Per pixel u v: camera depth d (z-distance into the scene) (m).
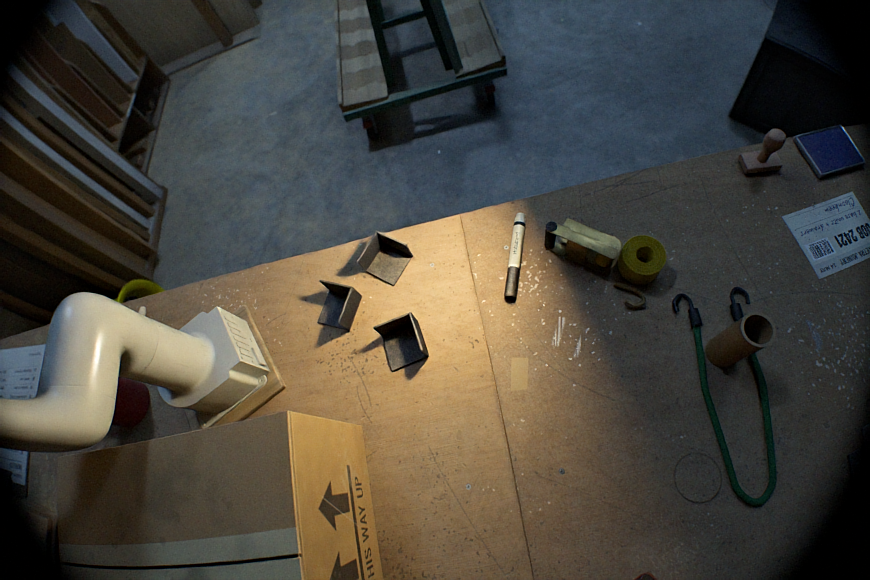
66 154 1.624
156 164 2.368
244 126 2.294
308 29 2.542
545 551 0.466
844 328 0.472
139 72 2.412
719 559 0.417
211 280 0.742
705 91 1.700
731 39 1.782
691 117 1.665
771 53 1.285
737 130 1.592
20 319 1.923
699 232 0.572
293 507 0.360
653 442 0.485
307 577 0.340
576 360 0.545
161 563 0.363
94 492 0.409
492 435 0.533
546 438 0.516
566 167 1.706
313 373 0.624
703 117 1.652
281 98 2.314
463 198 1.762
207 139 2.334
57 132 1.792
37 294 1.871
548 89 1.893
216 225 2.038
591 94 1.827
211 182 2.174
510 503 0.496
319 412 0.598
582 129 1.762
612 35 1.945
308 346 0.644
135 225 1.965
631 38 1.911
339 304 0.656
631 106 1.753
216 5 2.506
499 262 0.626
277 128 2.217
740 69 1.705
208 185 2.171
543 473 0.501
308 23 2.571
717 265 0.548
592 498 0.477
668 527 0.445
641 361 0.525
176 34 2.620
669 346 0.524
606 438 0.500
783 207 0.555
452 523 0.502
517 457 0.516
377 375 0.600
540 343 0.565
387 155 1.954
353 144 2.034
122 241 1.879
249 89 2.428
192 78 2.654
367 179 1.924
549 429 0.520
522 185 1.720
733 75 1.700
